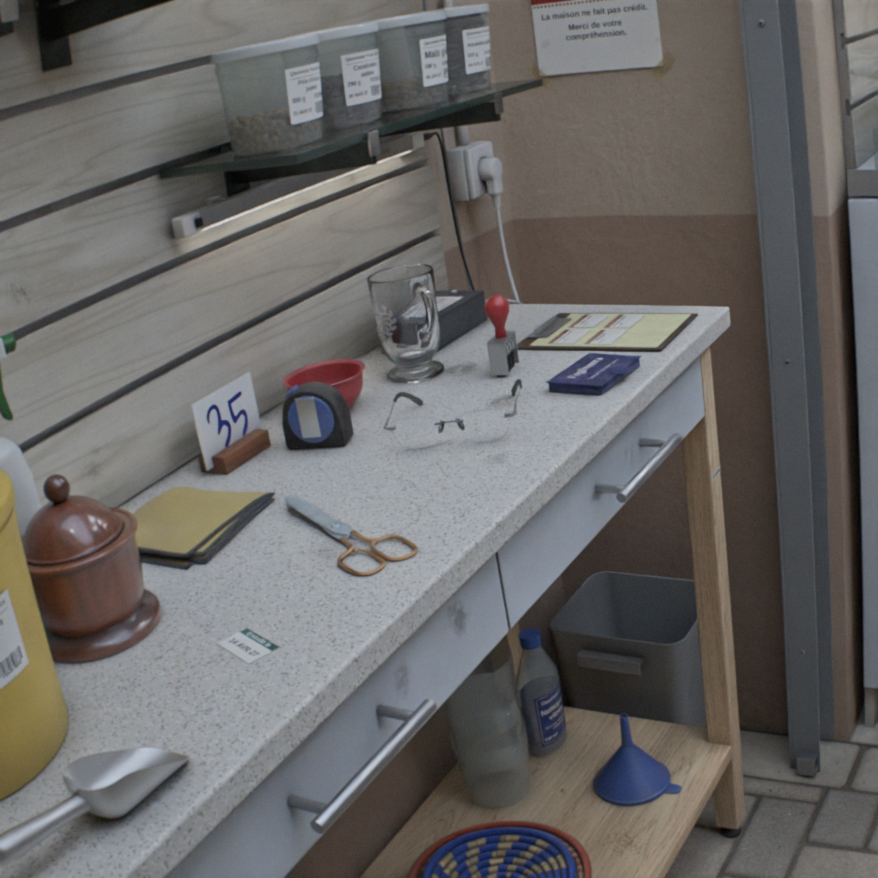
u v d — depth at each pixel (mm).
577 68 1833
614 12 1772
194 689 854
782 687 2155
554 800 1765
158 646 918
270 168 1298
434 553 1031
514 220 1986
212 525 1100
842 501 1965
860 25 1855
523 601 1187
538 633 1821
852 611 2091
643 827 1688
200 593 999
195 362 1293
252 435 1294
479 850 1611
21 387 1057
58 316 1108
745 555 2075
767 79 1631
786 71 1709
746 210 1829
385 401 1412
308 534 1090
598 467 1331
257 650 900
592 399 1344
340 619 937
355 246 1560
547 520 1225
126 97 1147
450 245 1816
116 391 1195
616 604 2184
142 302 1207
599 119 1859
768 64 1621
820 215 1787
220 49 1273
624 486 1312
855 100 1832
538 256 1997
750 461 2000
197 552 1057
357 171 1548
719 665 1796
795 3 1664
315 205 1489
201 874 758
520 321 1661
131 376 1200
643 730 1912
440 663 1048
